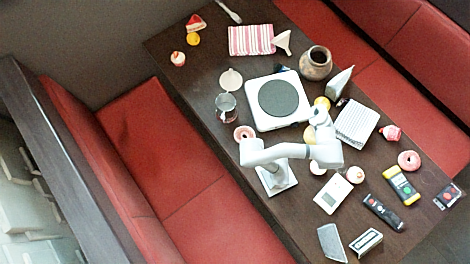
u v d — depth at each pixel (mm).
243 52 1417
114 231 875
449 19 1295
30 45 1092
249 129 1274
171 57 1384
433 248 1804
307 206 1186
